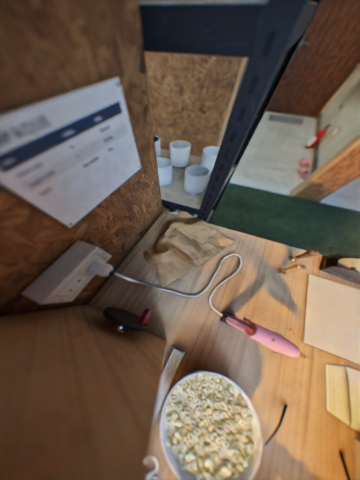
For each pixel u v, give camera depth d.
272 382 0.317
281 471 0.257
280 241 1.481
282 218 1.644
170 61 1.140
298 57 2.576
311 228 1.563
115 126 0.212
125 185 0.305
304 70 2.674
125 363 0.200
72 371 0.151
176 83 1.246
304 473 0.255
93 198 0.241
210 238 0.511
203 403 0.269
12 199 0.153
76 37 0.137
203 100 1.285
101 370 0.169
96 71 0.164
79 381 0.143
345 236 1.511
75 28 0.134
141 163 0.317
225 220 1.625
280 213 1.675
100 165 0.222
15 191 0.148
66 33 0.130
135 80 0.210
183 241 0.468
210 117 1.381
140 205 0.404
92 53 0.153
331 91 2.781
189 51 0.201
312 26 2.278
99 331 0.266
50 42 0.125
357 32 2.201
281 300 0.406
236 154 0.302
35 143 0.144
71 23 0.130
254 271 0.451
